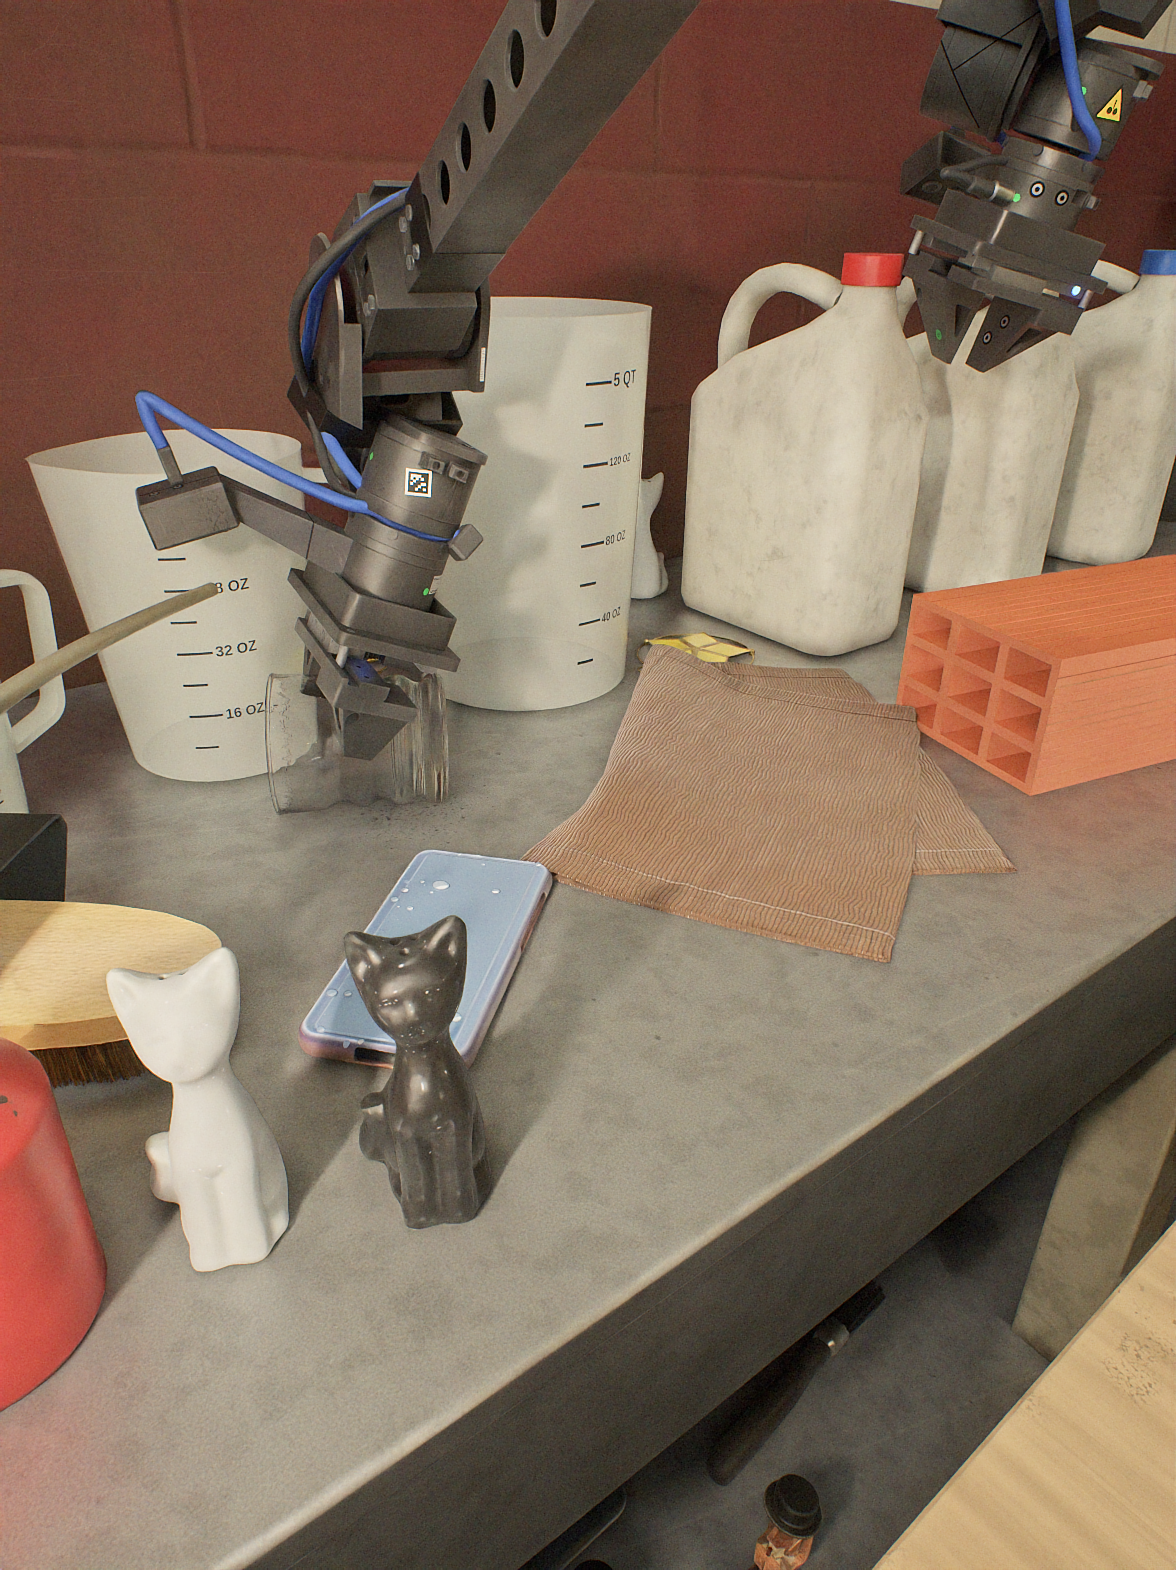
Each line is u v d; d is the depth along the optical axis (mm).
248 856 583
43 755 688
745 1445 947
